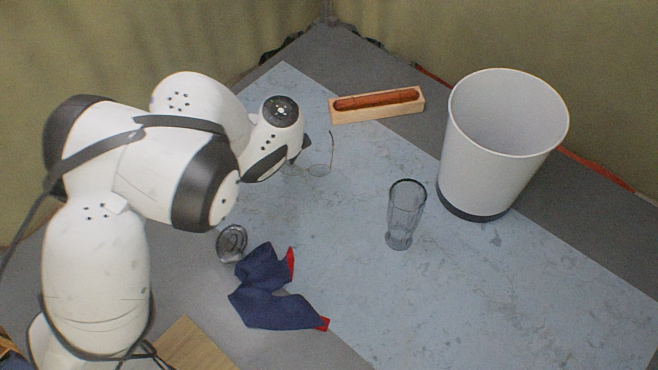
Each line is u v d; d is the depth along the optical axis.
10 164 1.060
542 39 1.144
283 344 1.036
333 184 1.251
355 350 1.026
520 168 0.965
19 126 1.026
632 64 1.028
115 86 1.158
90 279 0.481
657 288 1.090
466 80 1.040
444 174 1.127
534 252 1.141
